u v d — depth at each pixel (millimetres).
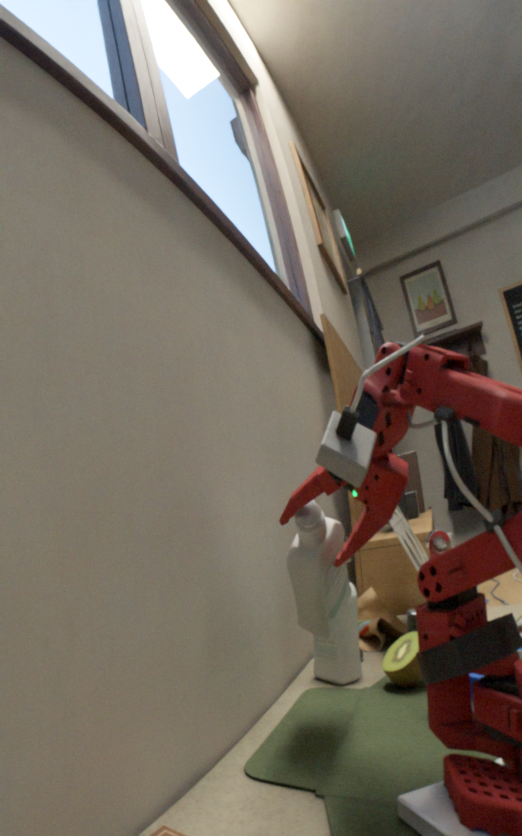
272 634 463
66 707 245
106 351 347
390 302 2635
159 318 415
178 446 389
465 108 1645
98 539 296
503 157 1863
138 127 464
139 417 357
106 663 275
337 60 1583
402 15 1338
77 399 312
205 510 401
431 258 2417
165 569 339
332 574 340
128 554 313
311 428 748
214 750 337
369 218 2526
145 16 734
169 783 289
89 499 298
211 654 362
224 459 450
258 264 673
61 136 377
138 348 378
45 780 222
